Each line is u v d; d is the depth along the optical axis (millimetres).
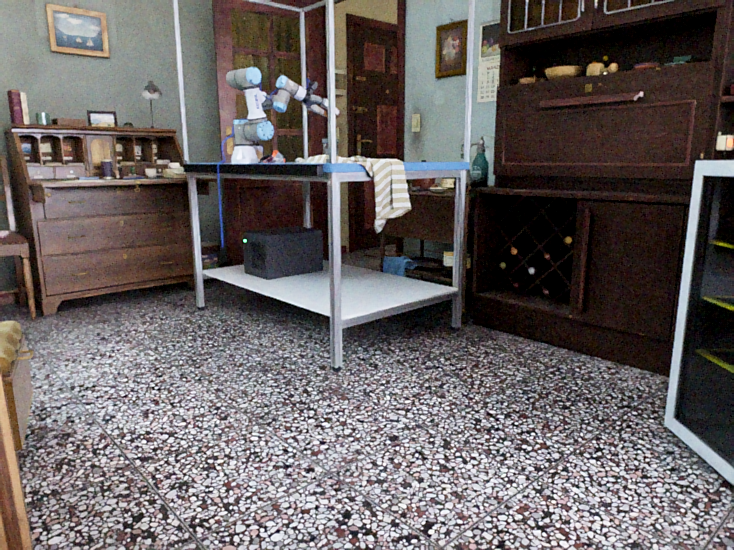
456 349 2486
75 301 3379
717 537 1239
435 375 2187
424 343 2570
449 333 2716
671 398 1700
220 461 1568
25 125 3026
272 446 1649
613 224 2200
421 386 2082
